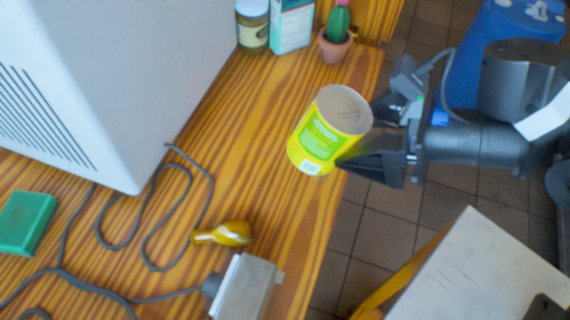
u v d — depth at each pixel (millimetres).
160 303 545
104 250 582
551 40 1416
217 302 459
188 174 659
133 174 559
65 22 347
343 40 819
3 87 430
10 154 665
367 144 407
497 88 326
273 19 787
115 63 437
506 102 327
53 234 590
